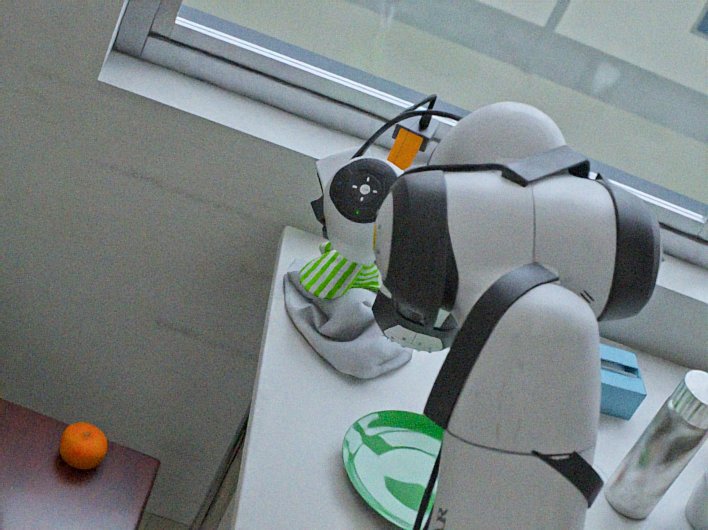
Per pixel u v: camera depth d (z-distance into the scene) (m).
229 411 2.088
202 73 1.854
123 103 1.786
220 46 1.840
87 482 1.768
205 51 1.846
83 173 1.852
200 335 2.005
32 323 2.011
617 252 1.000
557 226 0.997
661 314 1.935
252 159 1.825
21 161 1.846
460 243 0.987
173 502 2.211
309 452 1.525
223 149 1.818
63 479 1.755
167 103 1.782
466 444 0.953
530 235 0.992
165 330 2.003
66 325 2.009
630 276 1.004
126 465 1.818
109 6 1.704
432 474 1.027
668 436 1.572
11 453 1.755
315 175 1.834
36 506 1.702
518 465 0.935
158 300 1.972
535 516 0.942
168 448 2.141
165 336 2.010
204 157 1.827
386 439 1.578
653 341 1.964
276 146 1.811
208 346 2.016
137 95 1.777
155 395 2.078
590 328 0.947
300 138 1.840
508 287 0.948
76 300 1.981
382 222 1.020
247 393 2.065
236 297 1.960
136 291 1.964
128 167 1.843
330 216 1.395
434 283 0.983
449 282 0.987
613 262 1.002
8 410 1.812
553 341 0.929
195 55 1.839
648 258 1.005
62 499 1.728
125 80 1.788
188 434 2.121
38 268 1.951
